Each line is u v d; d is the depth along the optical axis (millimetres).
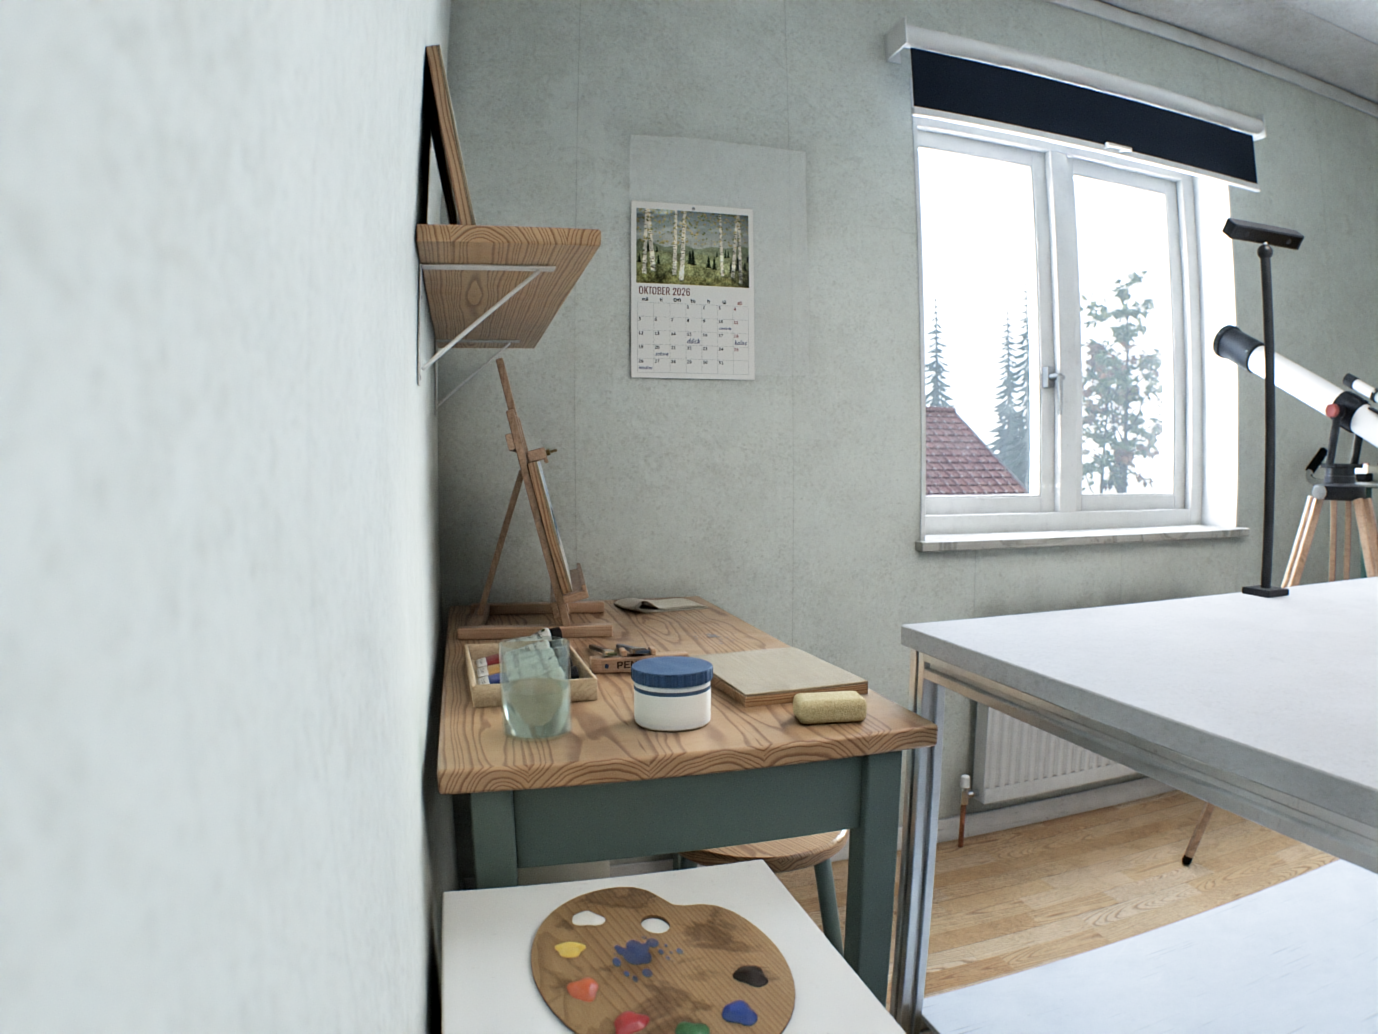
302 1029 212
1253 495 2545
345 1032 276
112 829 109
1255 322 2516
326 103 300
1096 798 2417
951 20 2161
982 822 2305
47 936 85
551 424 1944
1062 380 2422
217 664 173
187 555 155
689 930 752
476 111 1853
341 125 342
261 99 201
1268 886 1829
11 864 80
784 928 760
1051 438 2515
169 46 130
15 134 82
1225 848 2067
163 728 136
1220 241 2513
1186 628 1067
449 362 1875
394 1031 416
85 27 96
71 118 96
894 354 2160
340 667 354
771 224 2055
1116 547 2390
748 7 2007
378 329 543
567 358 1944
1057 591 2338
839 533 2145
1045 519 2489
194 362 160
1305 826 551
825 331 2107
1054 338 2492
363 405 464
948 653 1044
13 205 84
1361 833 503
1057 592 2338
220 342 179
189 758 149
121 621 120
